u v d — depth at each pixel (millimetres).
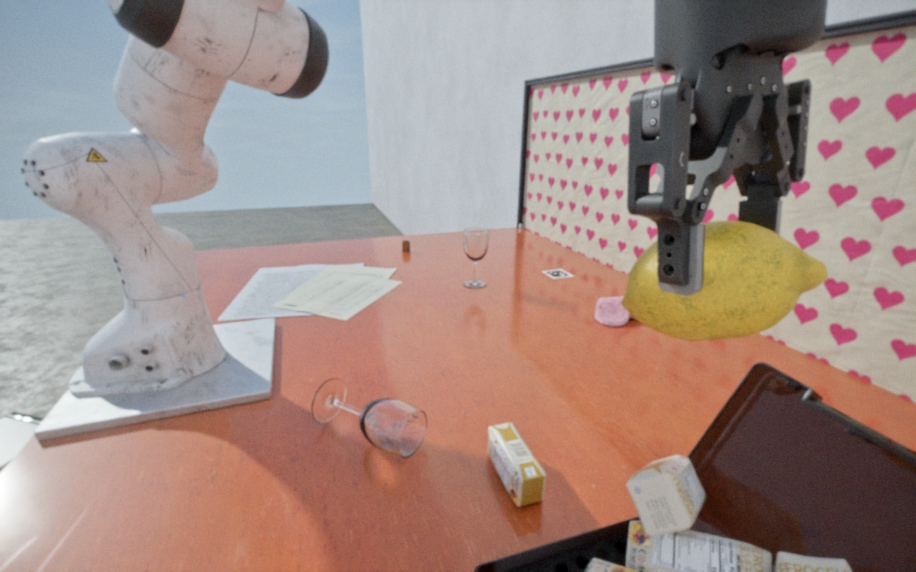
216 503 513
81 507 506
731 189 975
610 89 1300
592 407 695
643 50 1400
